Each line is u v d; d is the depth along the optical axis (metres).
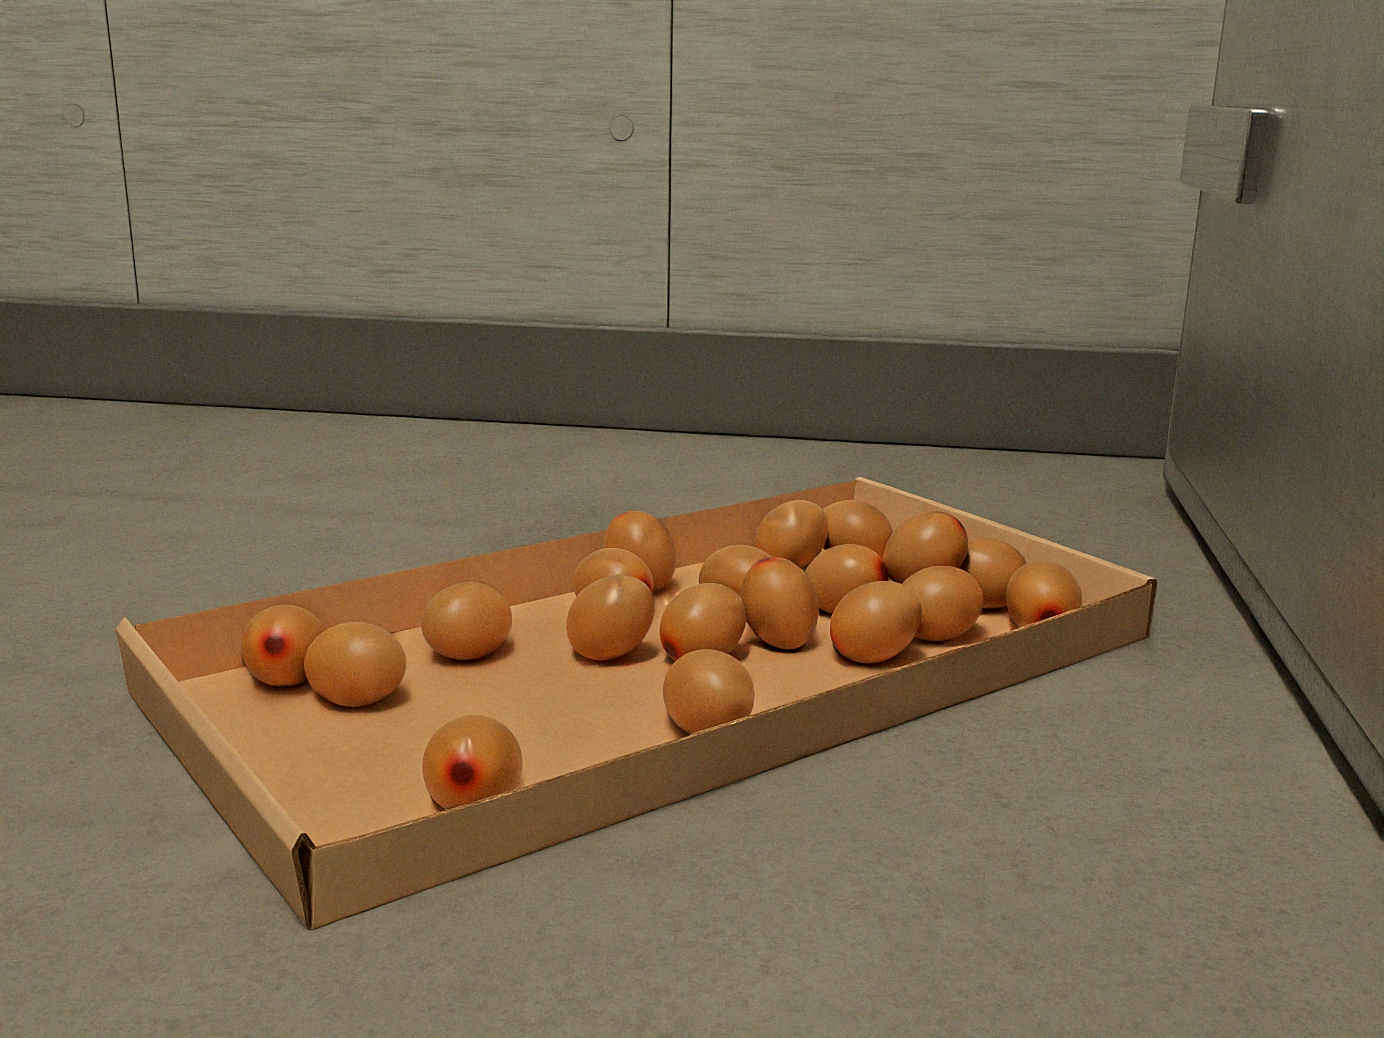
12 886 0.556
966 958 0.520
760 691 0.740
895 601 0.761
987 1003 0.495
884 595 0.762
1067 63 1.153
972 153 1.187
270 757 0.659
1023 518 1.055
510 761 0.598
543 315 1.294
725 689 0.662
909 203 1.208
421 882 0.555
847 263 1.233
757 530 0.915
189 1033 0.473
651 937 0.529
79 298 1.366
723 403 1.279
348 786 0.634
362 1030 0.475
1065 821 0.619
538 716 0.706
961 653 0.719
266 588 0.884
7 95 1.314
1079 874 0.577
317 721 0.697
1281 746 0.693
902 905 0.553
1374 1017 0.491
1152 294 1.199
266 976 0.503
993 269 1.214
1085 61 1.150
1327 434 0.701
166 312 1.342
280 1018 0.481
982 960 0.519
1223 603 0.886
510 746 0.602
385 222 1.291
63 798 0.624
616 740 0.682
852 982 0.505
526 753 0.667
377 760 0.658
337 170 1.283
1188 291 1.067
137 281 1.351
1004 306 1.222
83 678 0.748
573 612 0.764
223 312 1.333
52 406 1.357
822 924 0.539
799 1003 0.493
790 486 1.129
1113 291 1.203
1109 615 0.795
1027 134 1.175
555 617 0.837
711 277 1.257
